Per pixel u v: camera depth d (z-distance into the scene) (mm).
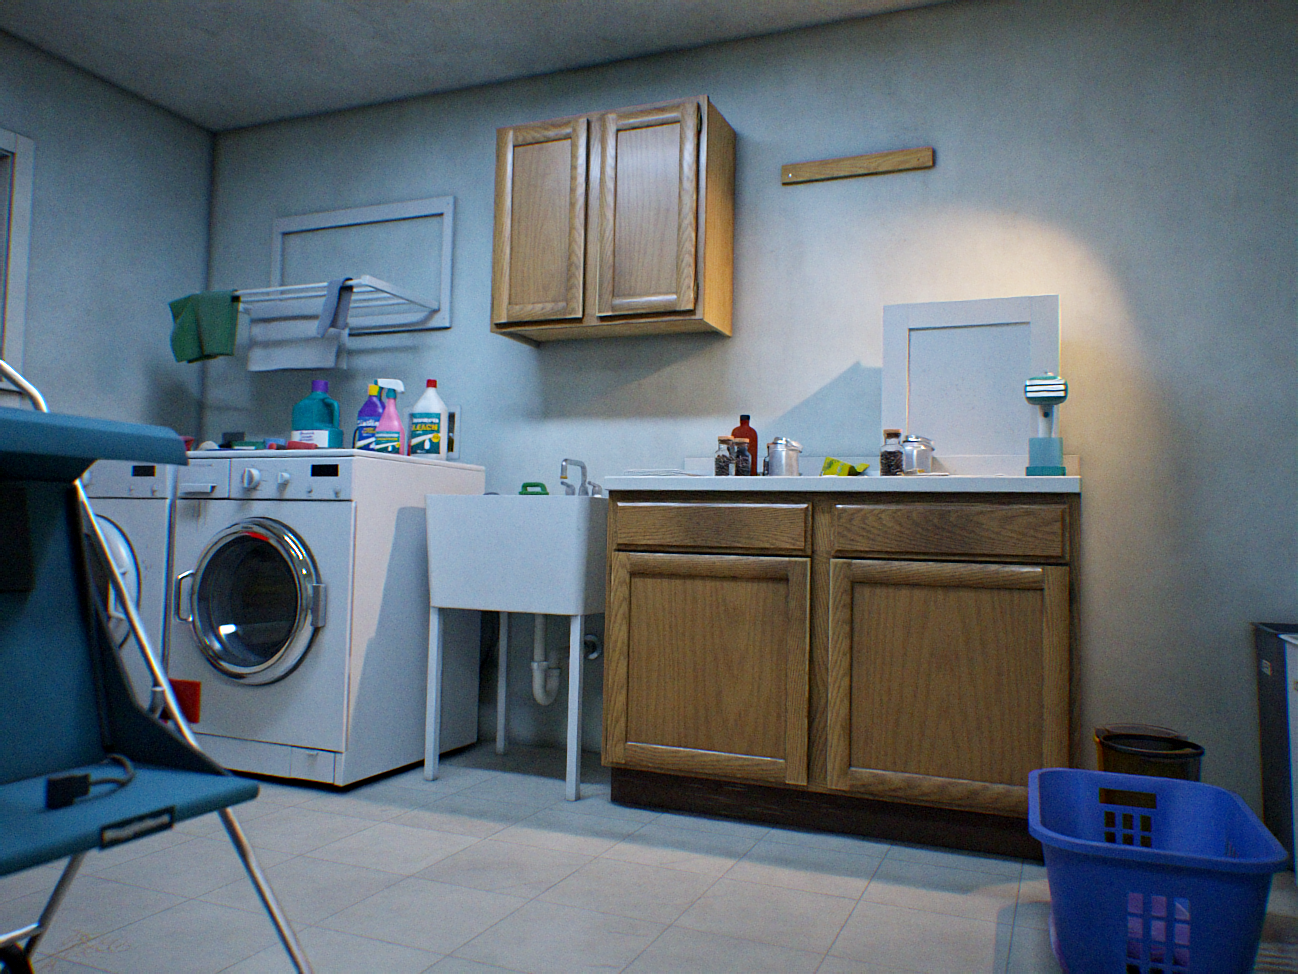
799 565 2565
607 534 2805
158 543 3145
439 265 3819
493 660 3626
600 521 2914
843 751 2495
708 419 3357
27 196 3527
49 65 3619
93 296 3784
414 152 3895
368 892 2073
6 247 3474
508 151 3342
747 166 3355
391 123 3947
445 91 3851
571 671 2841
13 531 1357
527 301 3288
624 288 3153
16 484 1391
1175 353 2822
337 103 3984
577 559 2832
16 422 1181
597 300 3179
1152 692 2795
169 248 4102
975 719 2385
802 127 3288
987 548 2390
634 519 2753
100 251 3811
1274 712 2432
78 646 1412
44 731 1336
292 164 4134
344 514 2868
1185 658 2769
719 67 3415
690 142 3085
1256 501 2724
